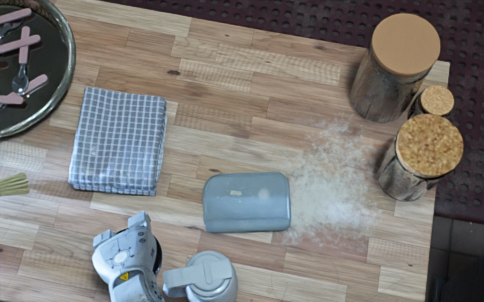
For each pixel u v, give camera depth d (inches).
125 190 45.74
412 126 40.92
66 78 47.48
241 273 44.94
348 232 45.87
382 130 48.29
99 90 46.19
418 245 45.61
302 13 90.56
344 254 45.38
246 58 50.10
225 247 45.50
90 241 45.61
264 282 44.76
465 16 90.44
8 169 47.23
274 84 49.43
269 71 49.77
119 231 42.88
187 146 47.84
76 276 44.84
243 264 45.14
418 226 46.03
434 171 39.99
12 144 47.83
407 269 45.08
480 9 90.96
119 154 44.79
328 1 91.73
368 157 47.62
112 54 50.16
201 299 37.15
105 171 44.41
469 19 90.37
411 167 40.08
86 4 51.51
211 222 45.20
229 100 49.00
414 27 41.35
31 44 50.36
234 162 47.46
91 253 45.34
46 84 49.32
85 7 51.43
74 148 44.71
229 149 47.78
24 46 49.91
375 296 44.49
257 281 44.78
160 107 46.24
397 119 48.57
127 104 46.29
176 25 50.97
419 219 46.19
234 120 48.50
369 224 46.06
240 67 49.86
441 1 91.18
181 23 51.03
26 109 48.68
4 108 48.69
